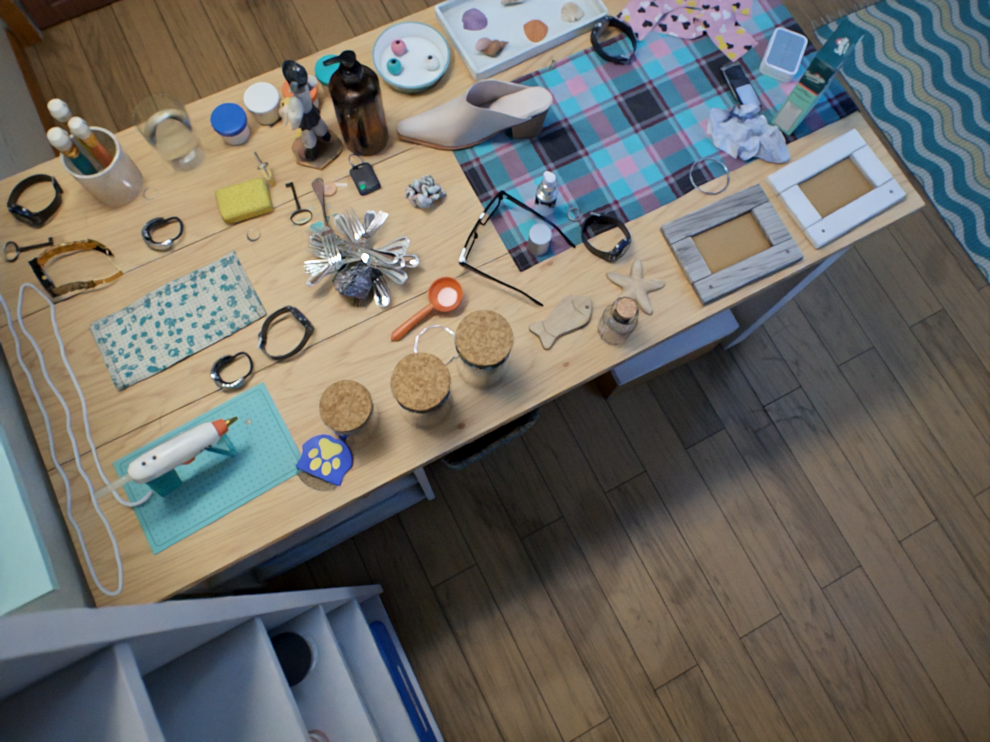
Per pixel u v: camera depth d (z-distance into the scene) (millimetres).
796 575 1839
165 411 1113
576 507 1857
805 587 1832
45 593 708
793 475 1906
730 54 1329
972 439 1955
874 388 1979
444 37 1314
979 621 1831
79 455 1090
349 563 1795
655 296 1200
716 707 1749
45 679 429
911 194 1274
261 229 1199
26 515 725
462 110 1173
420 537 1820
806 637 1801
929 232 2113
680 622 1796
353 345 1154
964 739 1756
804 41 1318
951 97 2236
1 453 740
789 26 1352
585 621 1786
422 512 1836
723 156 1275
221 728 696
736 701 1755
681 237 1213
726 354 1985
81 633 397
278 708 703
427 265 1196
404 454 1113
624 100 1296
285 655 948
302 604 918
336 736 988
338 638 1338
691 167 1262
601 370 1163
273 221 1203
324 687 1004
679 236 1213
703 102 1302
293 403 1125
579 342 1173
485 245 1210
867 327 2025
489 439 1887
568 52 1318
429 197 1209
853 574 1846
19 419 1106
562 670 1754
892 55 2267
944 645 1812
